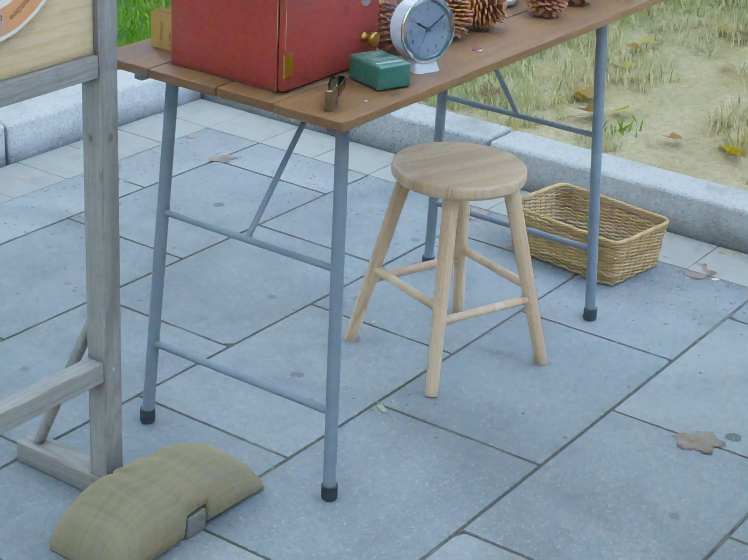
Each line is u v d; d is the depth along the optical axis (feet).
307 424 11.002
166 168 10.185
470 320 12.619
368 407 11.275
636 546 9.843
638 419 11.311
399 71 9.394
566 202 14.297
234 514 9.945
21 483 10.144
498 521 10.020
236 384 11.470
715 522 10.133
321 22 9.339
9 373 11.450
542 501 10.257
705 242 14.298
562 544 9.823
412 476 10.457
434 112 15.954
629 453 10.861
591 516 10.125
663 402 11.546
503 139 15.349
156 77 9.533
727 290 13.376
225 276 13.137
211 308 12.580
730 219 14.088
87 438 10.687
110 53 8.913
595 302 12.673
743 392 11.745
